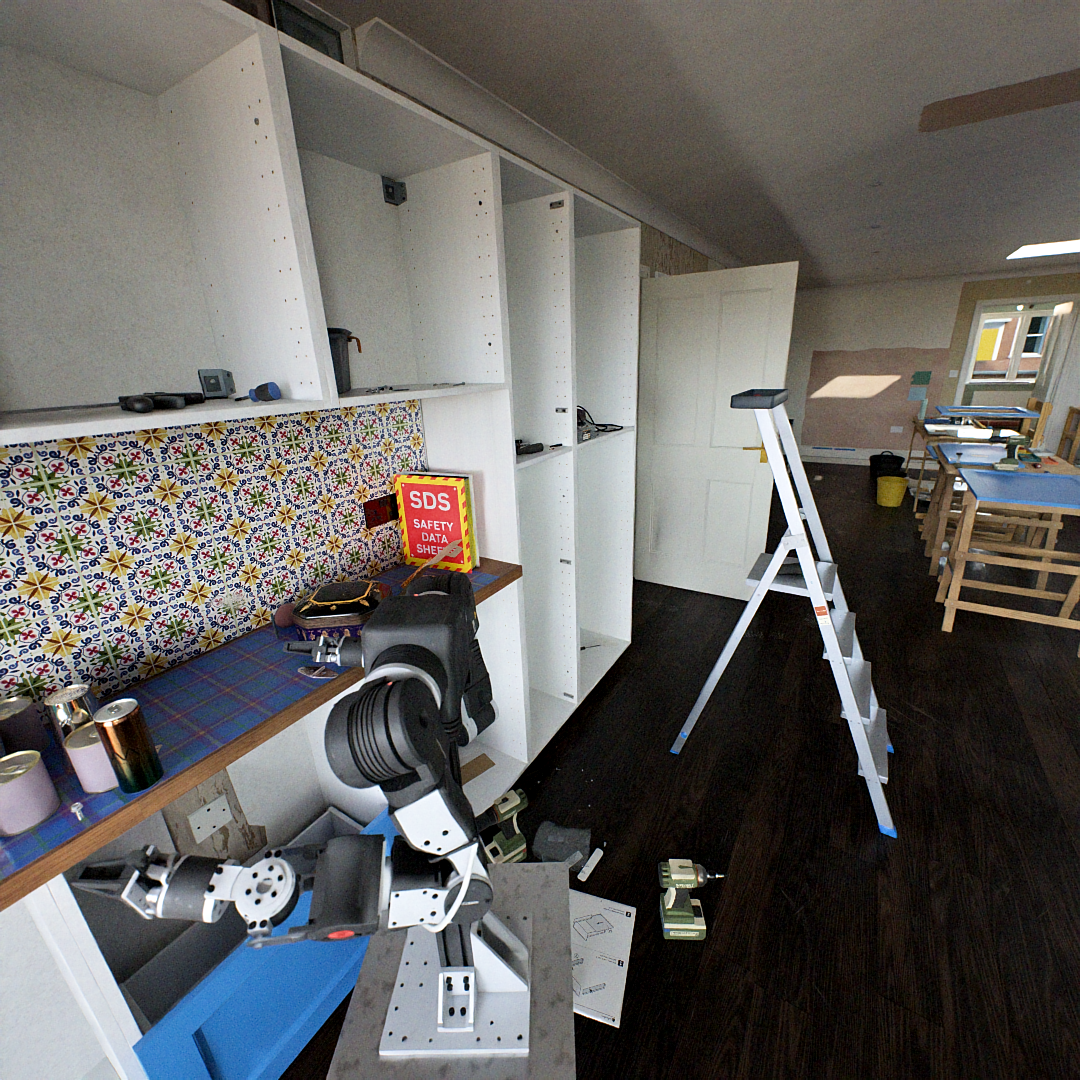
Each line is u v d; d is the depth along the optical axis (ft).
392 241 4.825
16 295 2.788
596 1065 3.829
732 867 5.266
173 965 3.819
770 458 5.240
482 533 5.603
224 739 3.017
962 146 7.308
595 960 4.496
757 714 7.476
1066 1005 4.078
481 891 1.898
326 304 4.347
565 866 3.718
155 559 3.589
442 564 5.361
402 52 4.538
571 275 5.510
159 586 3.635
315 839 4.784
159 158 3.233
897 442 23.548
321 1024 3.890
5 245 2.727
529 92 5.409
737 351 9.515
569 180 7.322
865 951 4.491
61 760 2.761
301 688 3.472
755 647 9.173
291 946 3.576
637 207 9.245
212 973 3.115
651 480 11.133
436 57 4.716
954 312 21.165
